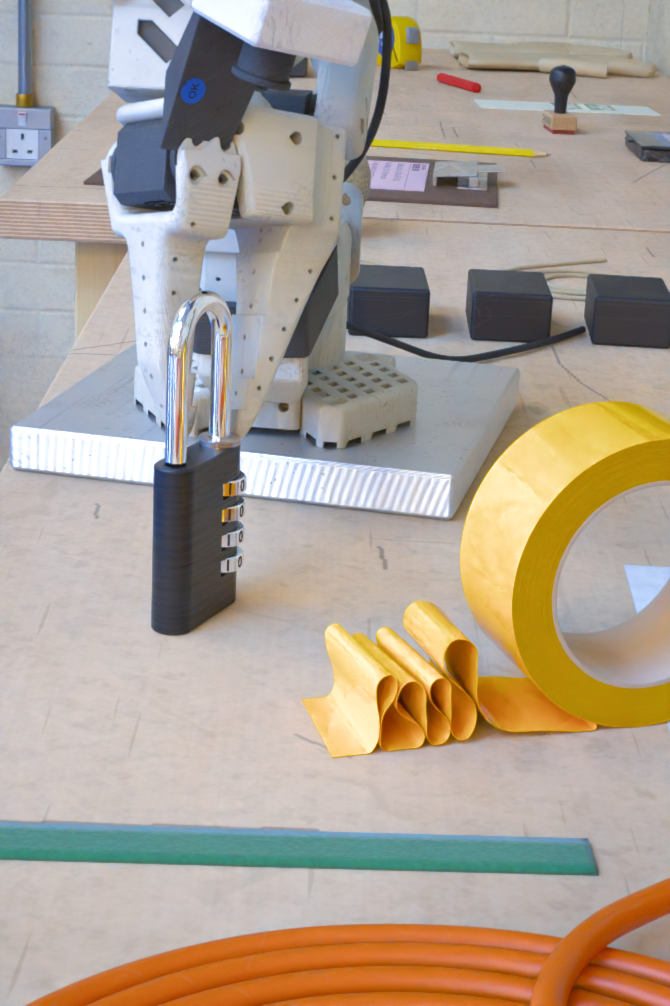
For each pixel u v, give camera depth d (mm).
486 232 1257
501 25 2852
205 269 675
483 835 469
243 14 510
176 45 577
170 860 448
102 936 417
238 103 559
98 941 415
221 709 531
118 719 522
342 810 478
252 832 462
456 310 1029
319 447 713
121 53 579
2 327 3001
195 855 450
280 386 689
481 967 403
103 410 748
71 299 2986
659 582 643
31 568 629
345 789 489
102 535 663
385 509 697
